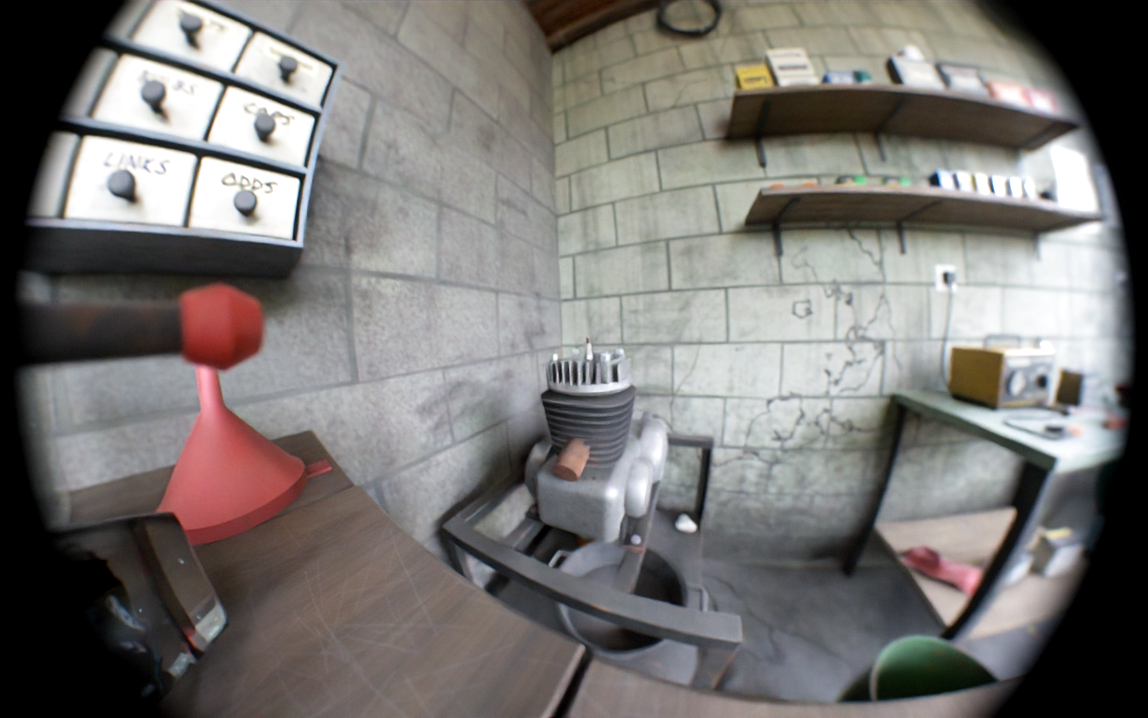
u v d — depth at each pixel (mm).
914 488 392
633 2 595
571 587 262
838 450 544
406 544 102
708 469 692
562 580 275
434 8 316
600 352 462
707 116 637
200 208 77
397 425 378
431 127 406
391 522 116
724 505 724
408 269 403
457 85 440
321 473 152
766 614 462
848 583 430
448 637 58
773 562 629
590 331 914
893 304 442
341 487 140
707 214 691
